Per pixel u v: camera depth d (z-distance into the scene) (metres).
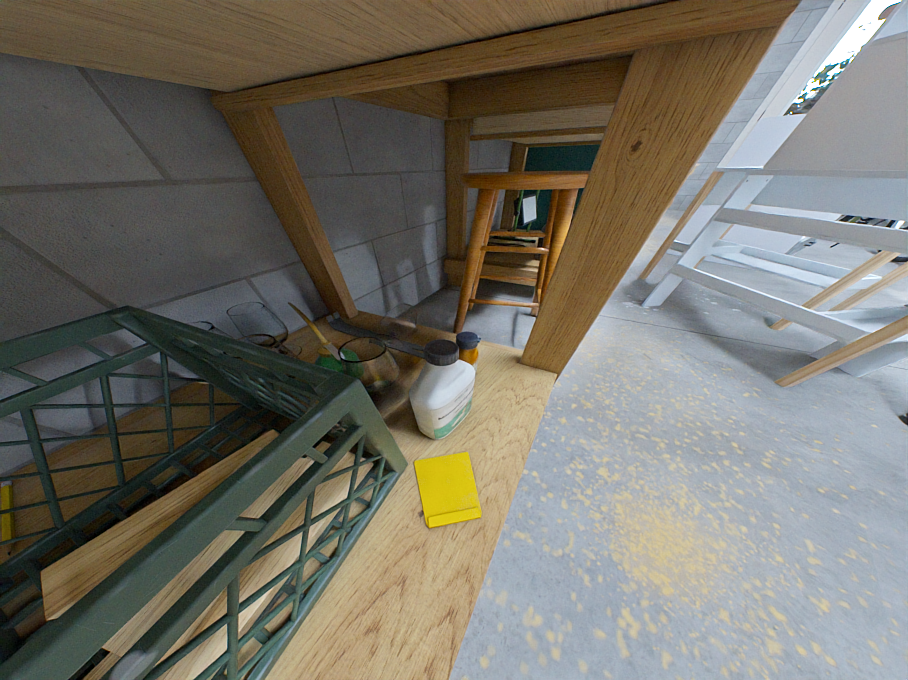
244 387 0.398
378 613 0.246
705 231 0.853
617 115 0.229
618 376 0.762
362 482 0.339
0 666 0.075
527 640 0.342
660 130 0.224
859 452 0.553
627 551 0.419
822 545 0.421
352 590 0.260
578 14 0.180
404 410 0.451
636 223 0.281
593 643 0.339
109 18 0.174
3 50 0.215
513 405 0.456
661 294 1.076
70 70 0.290
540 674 0.319
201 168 0.410
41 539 0.285
